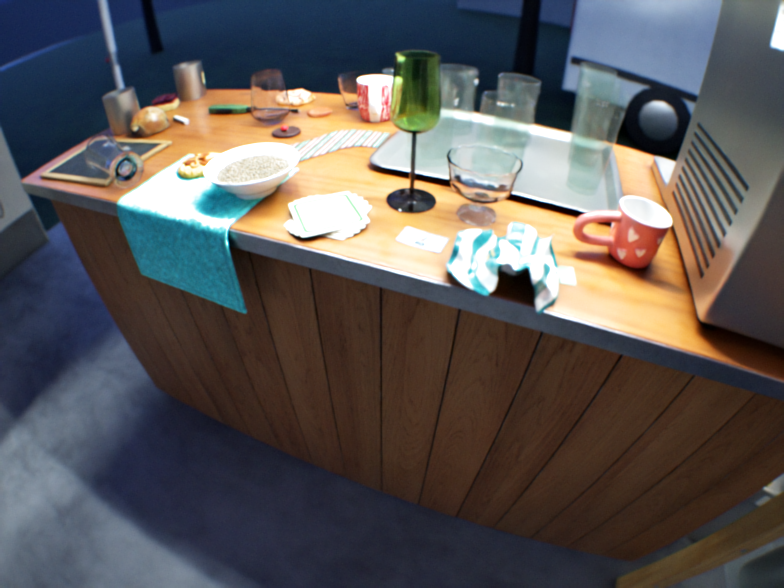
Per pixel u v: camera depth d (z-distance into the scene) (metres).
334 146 0.761
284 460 1.273
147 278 0.873
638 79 3.035
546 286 0.439
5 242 1.897
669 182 0.606
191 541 1.046
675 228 0.547
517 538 1.084
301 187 0.644
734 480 0.578
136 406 1.385
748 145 0.335
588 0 2.847
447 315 0.586
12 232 1.931
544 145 0.803
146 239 0.645
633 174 0.733
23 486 1.073
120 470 1.189
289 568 1.016
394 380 0.745
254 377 0.971
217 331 0.893
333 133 0.812
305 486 1.210
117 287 0.983
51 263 2.032
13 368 1.458
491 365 0.621
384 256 0.514
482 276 0.448
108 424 1.316
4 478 1.077
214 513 1.121
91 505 1.078
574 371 0.563
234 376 1.020
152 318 1.006
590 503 0.803
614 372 0.533
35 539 0.944
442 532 1.108
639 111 3.204
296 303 0.702
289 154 0.632
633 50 2.907
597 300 0.461
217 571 0.988
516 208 0.606
